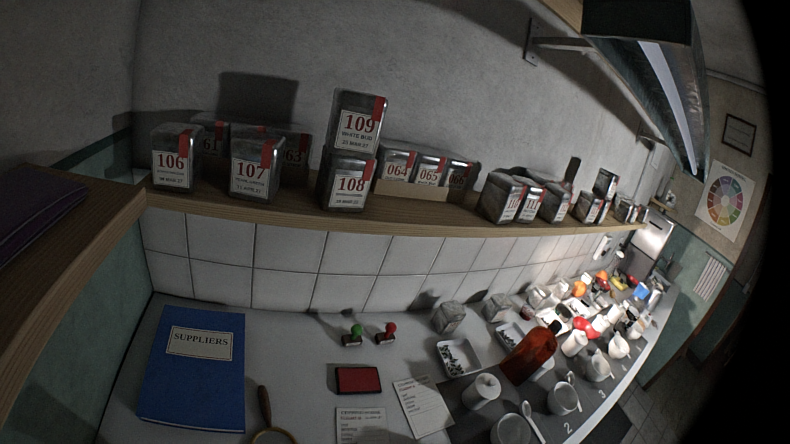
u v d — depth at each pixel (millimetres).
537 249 679
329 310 632
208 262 537
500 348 532
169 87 407
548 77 471
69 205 139
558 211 422
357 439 322
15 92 145
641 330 390
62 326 213
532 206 405
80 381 214
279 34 400
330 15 396
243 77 419
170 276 544
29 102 169
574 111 514
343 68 432
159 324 449
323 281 588
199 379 364
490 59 446
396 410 386
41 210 110
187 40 383
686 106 156
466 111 483
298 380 440
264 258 546
